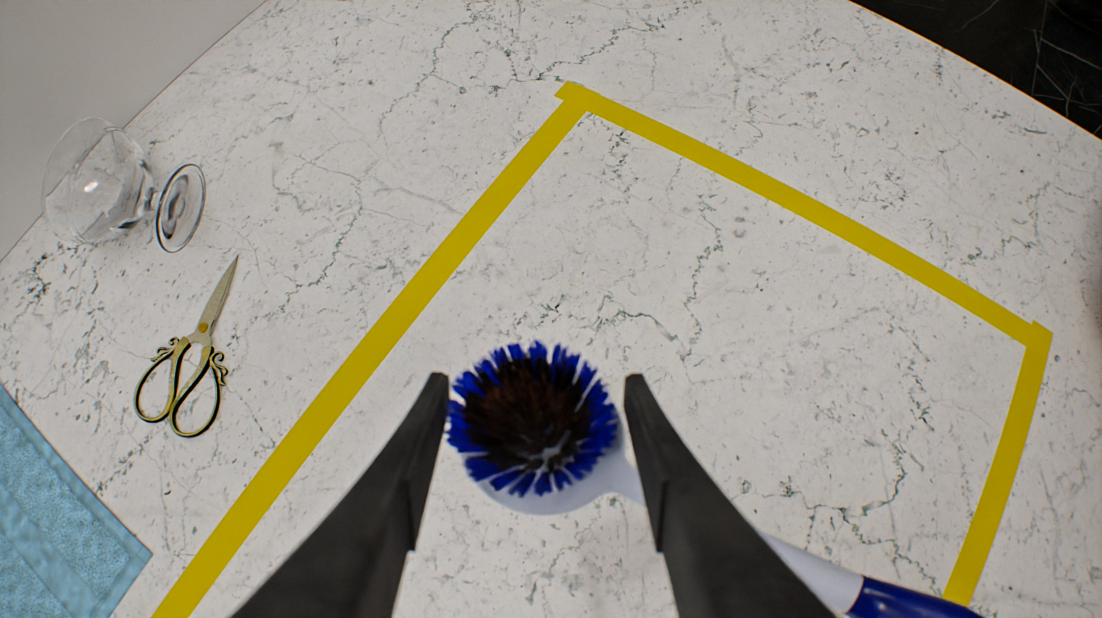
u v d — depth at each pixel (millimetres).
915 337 436
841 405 416
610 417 148
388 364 436
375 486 107
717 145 515
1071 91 1692
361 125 531
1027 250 468
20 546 371
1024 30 1819
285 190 503
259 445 411
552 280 462
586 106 534
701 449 406
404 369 434
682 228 479
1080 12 1890
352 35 584
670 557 107
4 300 465
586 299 455
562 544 382
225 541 382
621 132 521
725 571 84
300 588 79
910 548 371
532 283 461
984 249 469
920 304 448
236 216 493
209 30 575
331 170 510
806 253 469
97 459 405
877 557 370
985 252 468
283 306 457
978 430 403
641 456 135
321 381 431
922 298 450
